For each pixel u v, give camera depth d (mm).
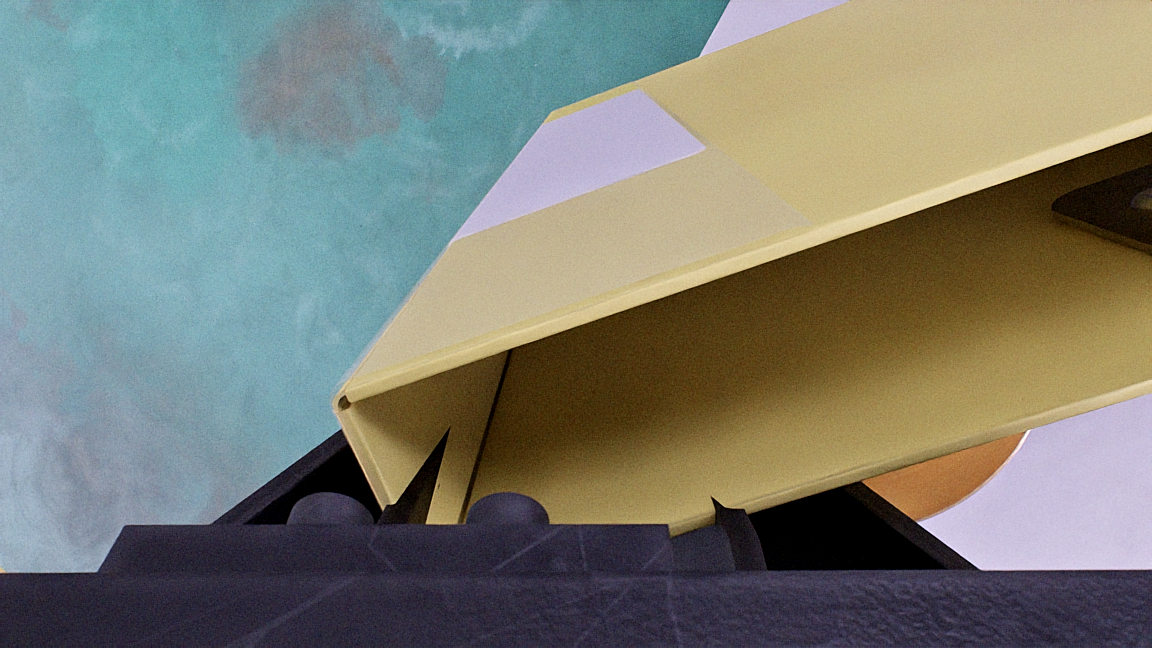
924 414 67
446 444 82
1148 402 422
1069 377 65
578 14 1359
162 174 1627
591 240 81
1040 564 437
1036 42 95
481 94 1412
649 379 94
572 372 105
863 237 114
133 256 1649
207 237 1592
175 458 1614
